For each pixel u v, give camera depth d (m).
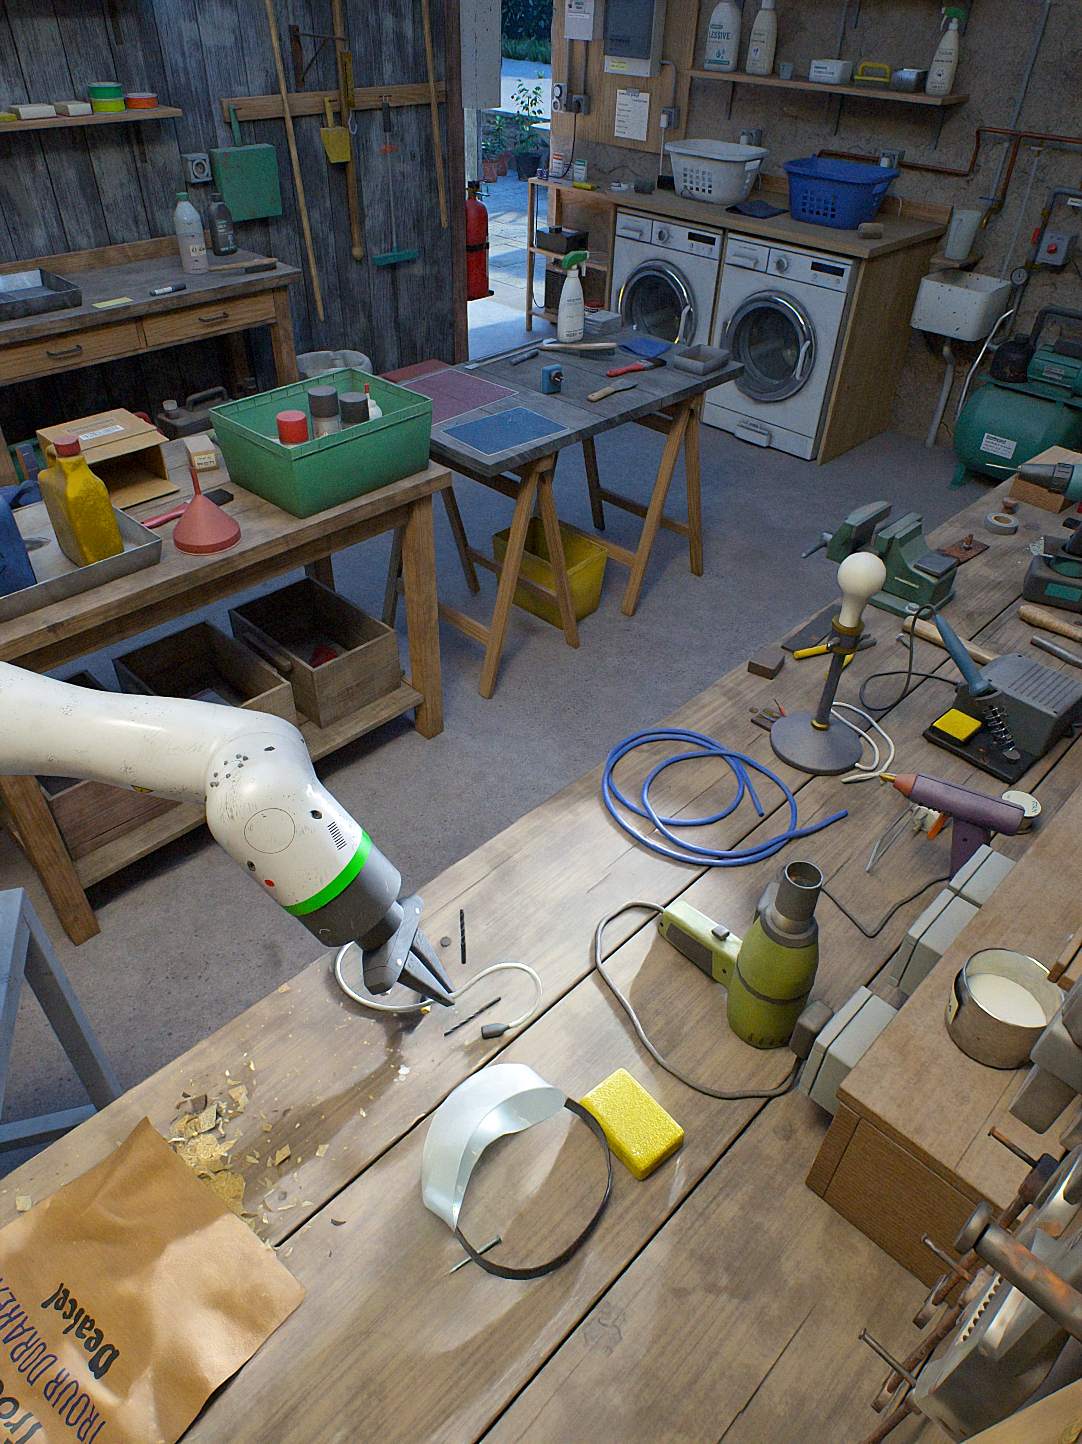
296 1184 0.876
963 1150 0.741
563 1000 1.037
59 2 2.961
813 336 3.960
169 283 3.244
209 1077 0.956
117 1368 0.748
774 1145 0.915
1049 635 1.621
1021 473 1.605
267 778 0.825
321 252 3.982
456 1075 0.964
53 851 1.973
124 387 3.654
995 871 1.000
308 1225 0.848
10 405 3.395
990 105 3.706
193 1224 0.831
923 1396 0.238
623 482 4.066
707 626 3.213
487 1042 0.994
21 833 1.929
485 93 4.077
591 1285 0.816
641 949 1.092
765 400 4.238
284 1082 0.954
